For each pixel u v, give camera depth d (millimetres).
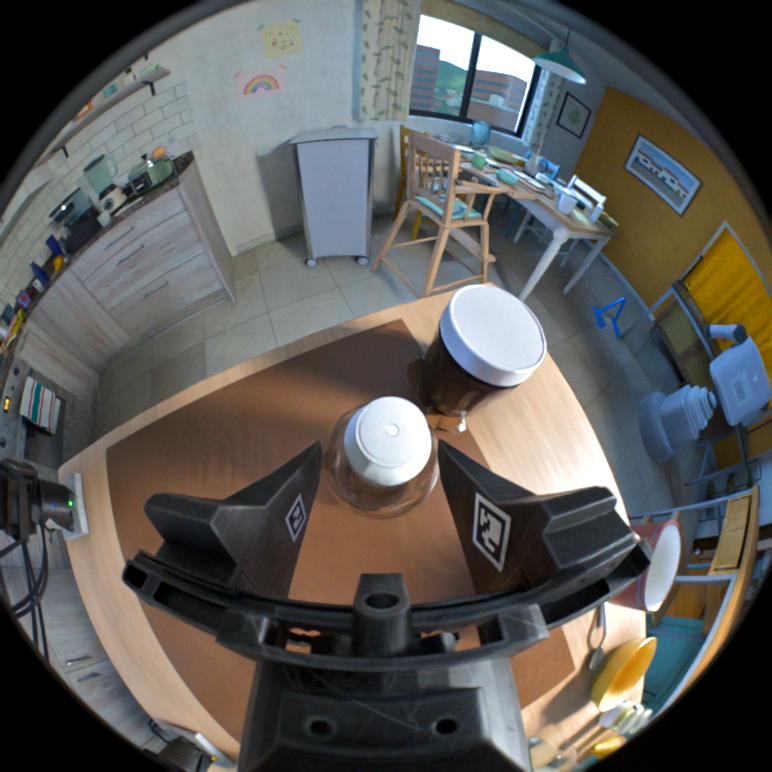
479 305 152
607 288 1820
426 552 171
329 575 161
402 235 1750
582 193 1807
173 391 1153
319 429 208
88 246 474
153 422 198
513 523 57
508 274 1647
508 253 1778
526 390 233
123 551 136
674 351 1334
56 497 102
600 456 206
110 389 1123
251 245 1615
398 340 247
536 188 914
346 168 926
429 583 161
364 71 598
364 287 1480
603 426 1183
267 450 198
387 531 178
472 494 83
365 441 76
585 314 1573
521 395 230
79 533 117
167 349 1263
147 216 632
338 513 182
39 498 74
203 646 112
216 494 179
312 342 243
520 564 50
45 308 449
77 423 775
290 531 82
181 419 203
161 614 117
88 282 621
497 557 63
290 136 974
